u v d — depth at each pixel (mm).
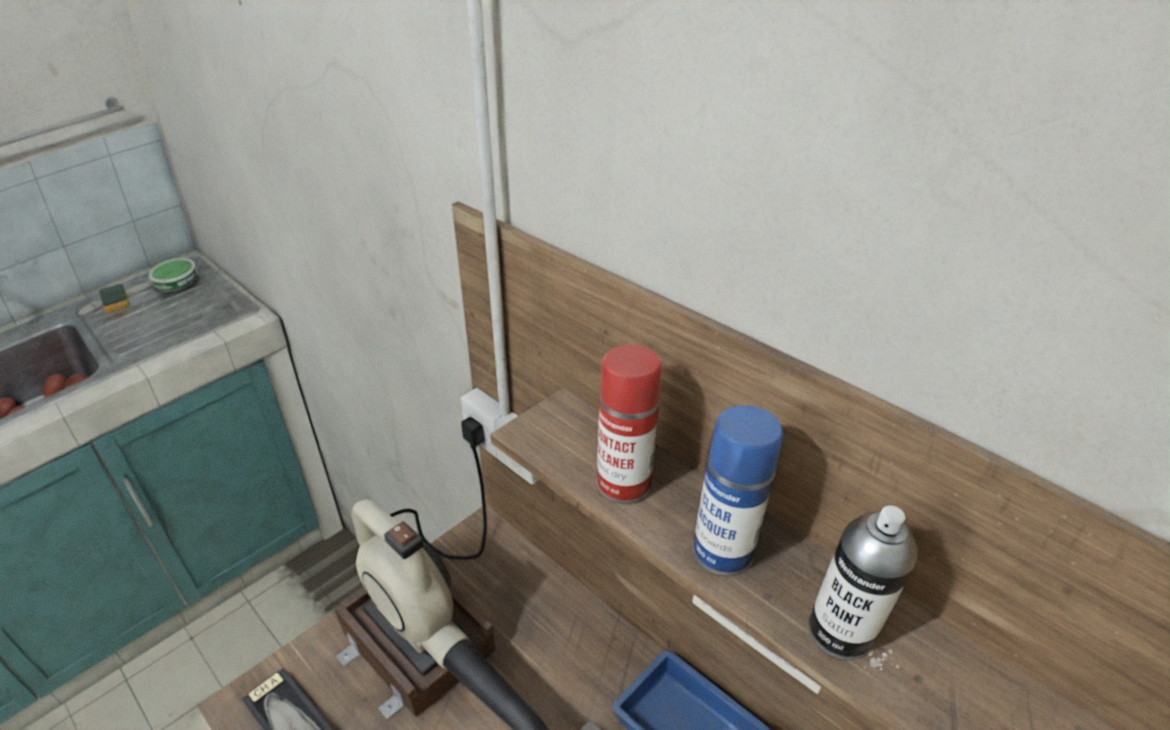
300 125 1280
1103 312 482
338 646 1148
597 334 894
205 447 1860
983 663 653
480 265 1019
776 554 766
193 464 1854
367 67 1032
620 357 739
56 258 1875
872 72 529
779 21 563
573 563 1237
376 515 985
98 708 1854
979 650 665
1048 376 533
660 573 1044
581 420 944
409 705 1038
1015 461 585
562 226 878
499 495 1332
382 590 1000
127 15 1743
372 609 1124
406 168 1081
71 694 1863
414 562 943
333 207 1333
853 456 689
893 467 660
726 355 751
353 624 1095
